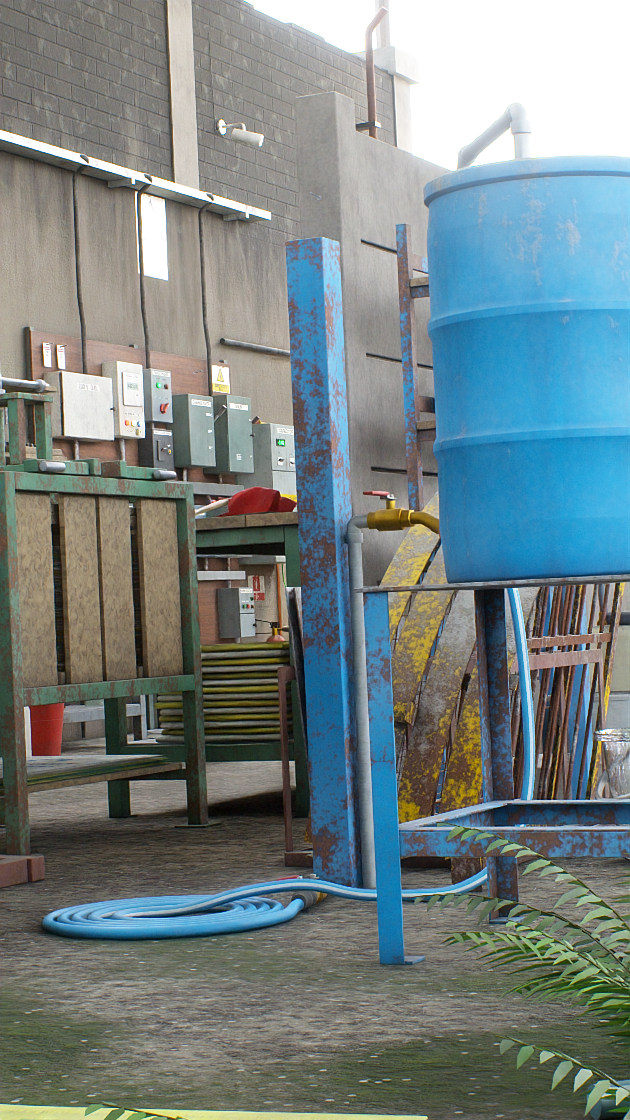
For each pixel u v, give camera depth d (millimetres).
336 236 5838
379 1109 2381
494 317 3355
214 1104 2443
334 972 3323
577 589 5314
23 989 3291
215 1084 2550
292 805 6366
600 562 3323
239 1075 2595
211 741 6130
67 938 3818
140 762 5716
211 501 11738
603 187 3346
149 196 11572
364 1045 2744
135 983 3302
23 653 5169
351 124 5921
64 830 5890
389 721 3378
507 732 3805
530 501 3332
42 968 3489
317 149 5864
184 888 4472
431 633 4653
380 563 6026
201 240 11935
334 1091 2483
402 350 5717
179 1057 2719
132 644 5606
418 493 5696
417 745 4555
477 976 3226
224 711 6121
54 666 5282
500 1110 2349
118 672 5539
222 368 12101
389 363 6143
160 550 5755
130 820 6108
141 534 5680
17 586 5113
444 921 3821
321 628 4362
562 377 3326
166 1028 2920
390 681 3378
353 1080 2538
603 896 4052
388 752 3379
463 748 4510
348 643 4376
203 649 6156
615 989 1991
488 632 3821
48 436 5623
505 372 3352
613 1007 2023
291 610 4877
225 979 3303
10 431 5514
